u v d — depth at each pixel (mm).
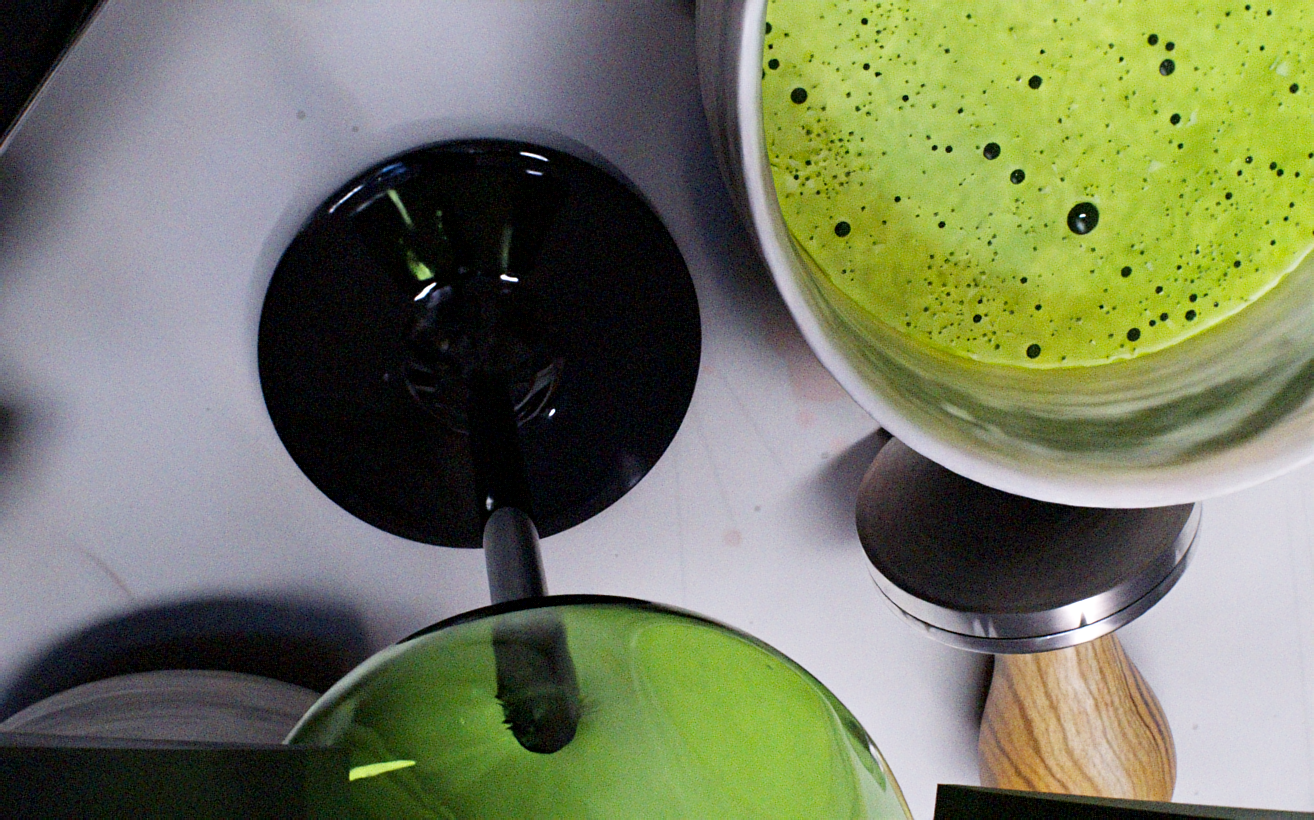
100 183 249
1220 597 326
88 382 263
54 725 243
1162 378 240
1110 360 246
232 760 90
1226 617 328
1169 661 331
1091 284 240
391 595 291
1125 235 237
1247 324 243
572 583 297
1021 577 252
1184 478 220
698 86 259
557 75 255
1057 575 250
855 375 203
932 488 274
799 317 196
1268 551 323
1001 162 229
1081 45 223
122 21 238
